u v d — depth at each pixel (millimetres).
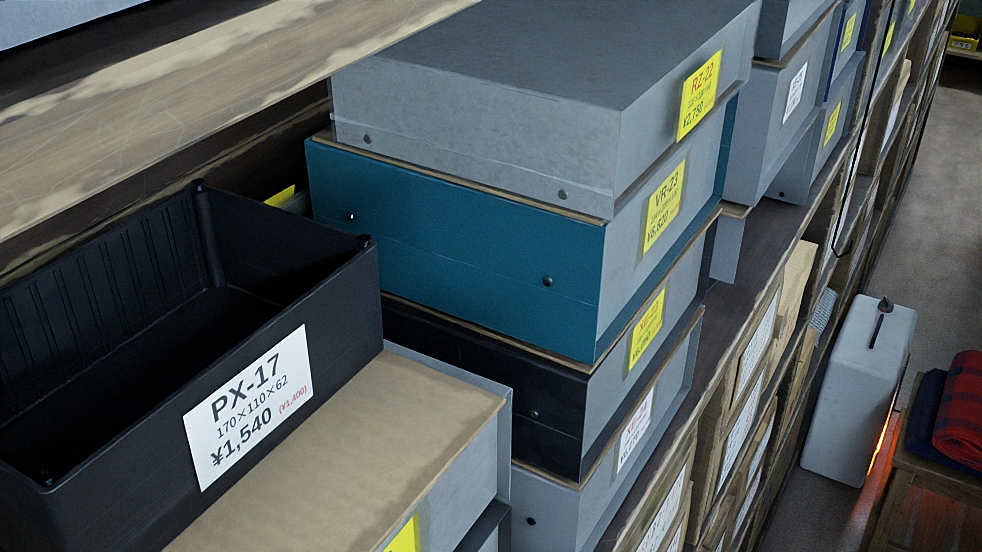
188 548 319
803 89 872
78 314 386
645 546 778
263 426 348
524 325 518
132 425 288
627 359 602
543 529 598
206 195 425
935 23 2318
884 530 1770
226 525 328
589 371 513
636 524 686
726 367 844
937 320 2768
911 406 1781
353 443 364
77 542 279
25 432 364
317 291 354
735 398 1007
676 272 652
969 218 3307
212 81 180
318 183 550
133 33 175
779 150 849
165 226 416
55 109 150
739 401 1063
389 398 387
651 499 709
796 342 1383
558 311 500
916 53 2247
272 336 337
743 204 776
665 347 672
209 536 323
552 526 592
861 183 1828
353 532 326
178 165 610
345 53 215
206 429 318
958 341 2678
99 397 382
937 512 2059
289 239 412
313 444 364
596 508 643
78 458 352
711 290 923
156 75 167
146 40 171
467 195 493
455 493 394
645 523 761
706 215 650
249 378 331
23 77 155
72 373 392
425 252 531
